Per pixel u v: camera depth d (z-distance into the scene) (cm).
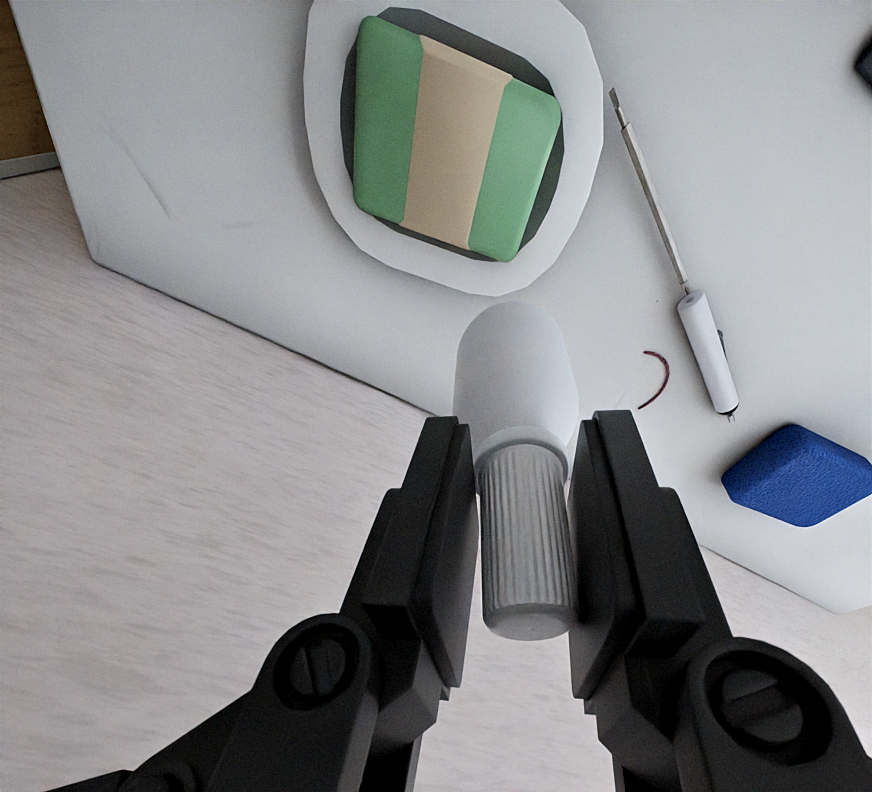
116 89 14.5
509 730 17.9
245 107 14.9
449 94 12.5
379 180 14.7
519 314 7.8
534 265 17.9
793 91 13.1
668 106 13.8
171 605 14.0
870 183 14.9
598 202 16.6
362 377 25.6
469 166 14.1
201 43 13.4
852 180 14.9
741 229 16.8
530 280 18.4
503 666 19.6
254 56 13.6
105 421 16.4
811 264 17.5
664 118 14.1
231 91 14.5
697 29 12.2
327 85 13.3
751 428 25.8
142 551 14.5
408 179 14.6
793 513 28.4
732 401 22.9
